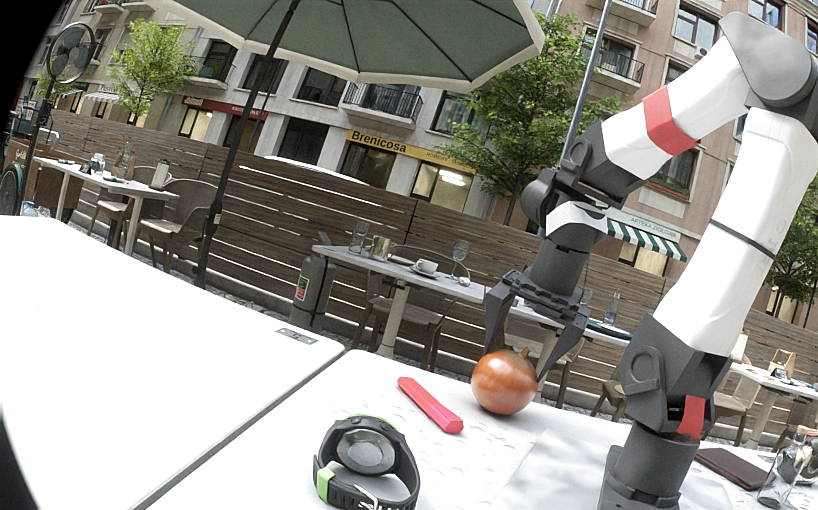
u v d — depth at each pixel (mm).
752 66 296
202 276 2258
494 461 404
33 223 497
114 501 153
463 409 522
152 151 3242
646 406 330
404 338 3380
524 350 535
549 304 508
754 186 306
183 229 2830
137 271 552
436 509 292
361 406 431
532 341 3049
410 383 512
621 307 3401
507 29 2358
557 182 544
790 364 2416
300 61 3461
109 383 254
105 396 236
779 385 1899
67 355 248
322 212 3316
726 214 326
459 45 2826
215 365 385
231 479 233
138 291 475
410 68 3388
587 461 416
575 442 463
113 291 431
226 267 3321
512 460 417
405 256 3071
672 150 429
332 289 3350
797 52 257
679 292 347
